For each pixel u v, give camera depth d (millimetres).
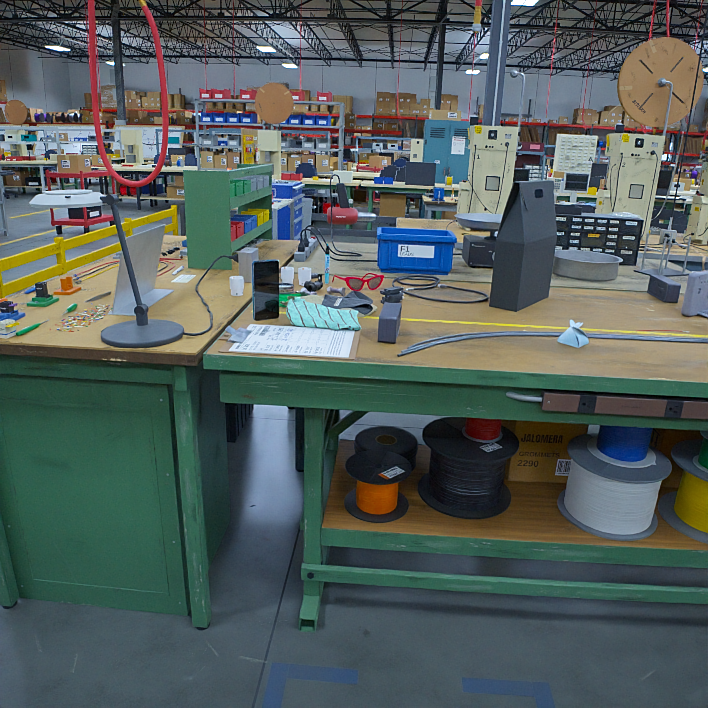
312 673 1595
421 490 1917
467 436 1857
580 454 1777
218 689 1532
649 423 1397
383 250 2274
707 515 1722
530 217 1783
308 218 7249
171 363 1389
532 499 1902
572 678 1600
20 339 1423
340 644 1695
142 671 1573
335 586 1923
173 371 1447
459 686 1570
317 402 1435
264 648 1670
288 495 2414
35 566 1752
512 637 1739
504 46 7057
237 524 2216
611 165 4362
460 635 1742
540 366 1377
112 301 1778
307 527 1724
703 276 1821
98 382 1530
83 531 1694
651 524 1772
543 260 1908
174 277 2108
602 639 1736
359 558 2060
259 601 1845
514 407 1406
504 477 2025
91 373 1474
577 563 2066
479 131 4229
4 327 1416
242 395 1442
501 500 1877
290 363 1365
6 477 1651
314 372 1368
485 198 4381
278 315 1663
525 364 1386
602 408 1356
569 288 2174
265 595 1871
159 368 1457
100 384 1531
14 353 1408
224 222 2195
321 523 1736
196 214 2192
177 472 1628
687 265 3890
